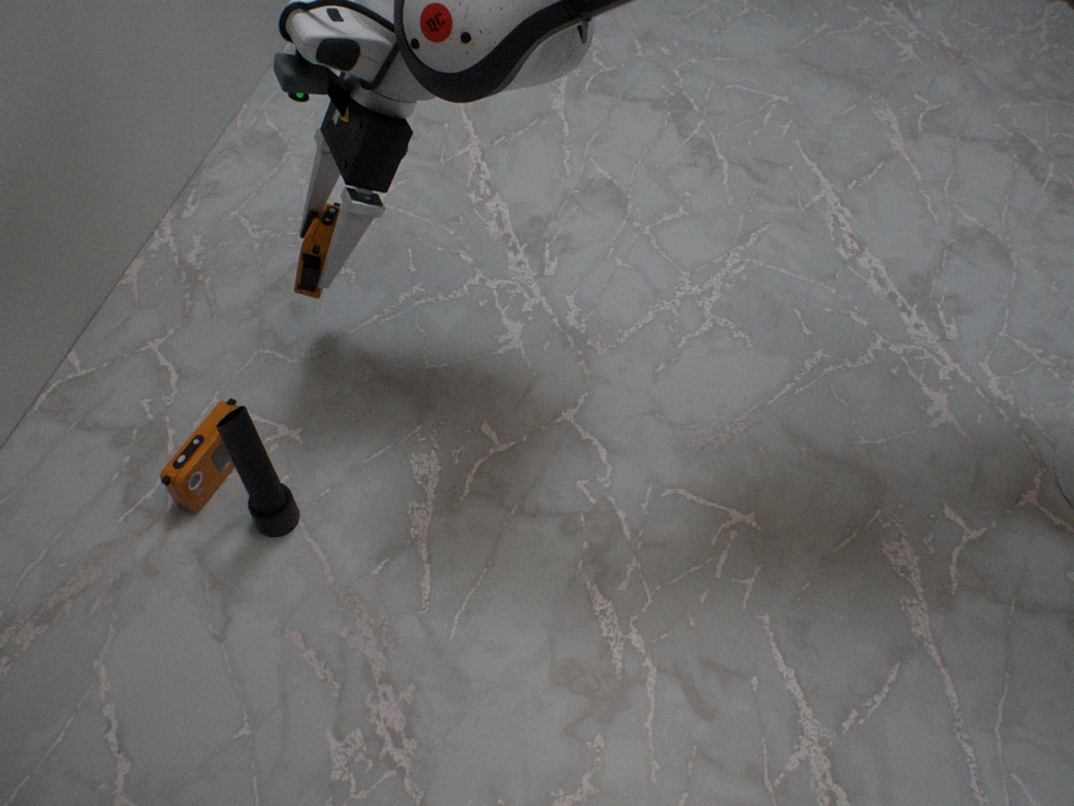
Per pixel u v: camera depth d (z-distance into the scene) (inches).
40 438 34.93
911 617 30.67
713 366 37.53
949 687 29.17
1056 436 35.46
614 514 33.08
